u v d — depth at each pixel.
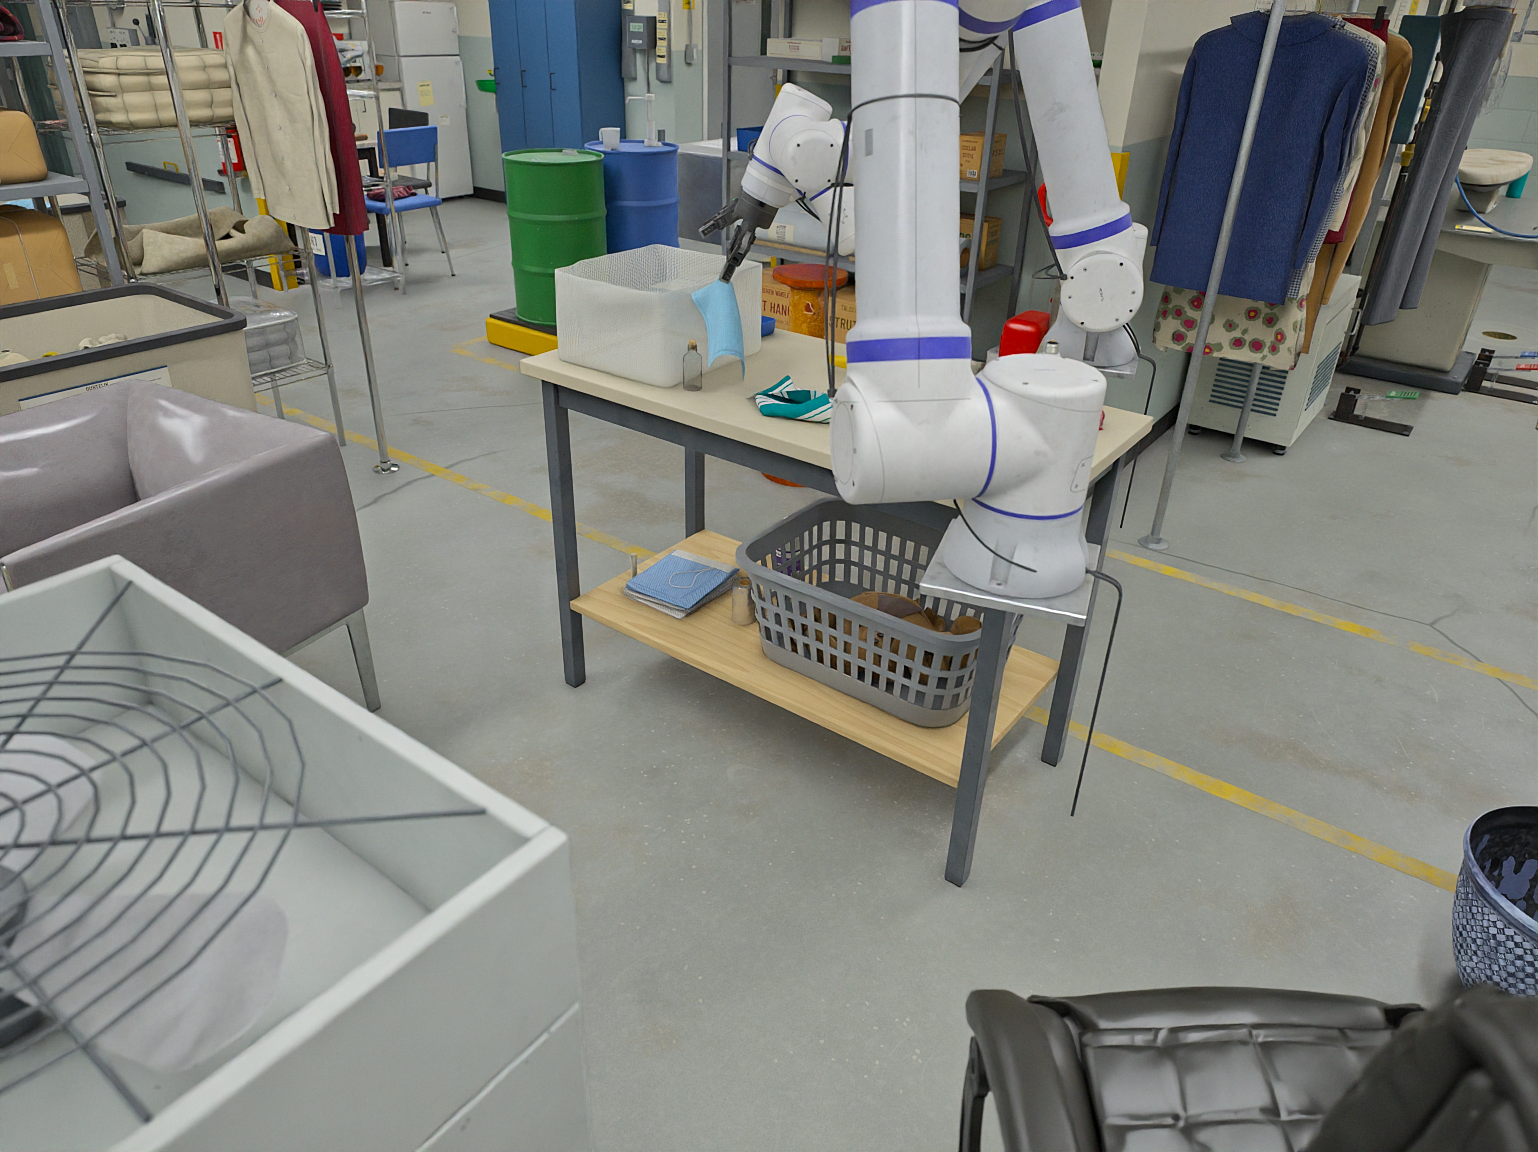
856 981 1.904
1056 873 2.154
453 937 0.708
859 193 1.279
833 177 1.765
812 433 1.940
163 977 0.760
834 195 1.328
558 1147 0.909
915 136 1.229
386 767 0.882
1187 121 3.013
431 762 0.847
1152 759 2.487
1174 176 3.087
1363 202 3.355
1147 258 3.492
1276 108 2.878
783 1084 1.720
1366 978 1.942
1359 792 2.404
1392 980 1.939
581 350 2.345
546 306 4.957
